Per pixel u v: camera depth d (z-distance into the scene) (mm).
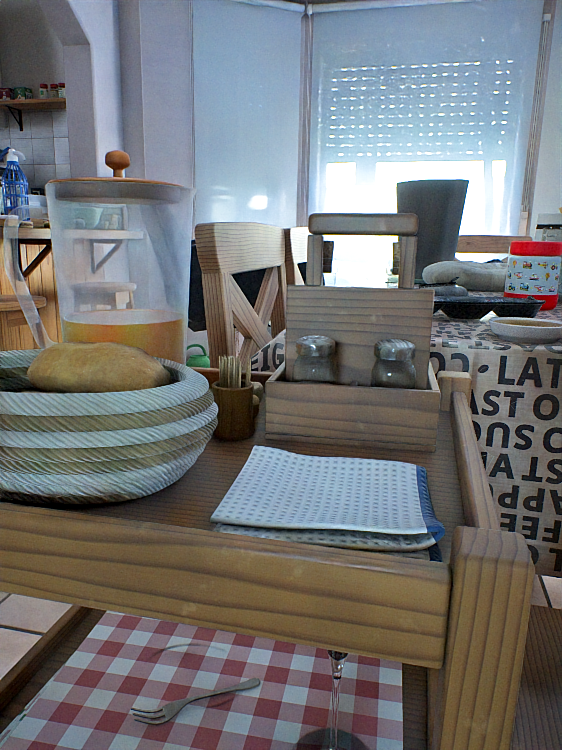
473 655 274
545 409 732
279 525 333
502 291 1515
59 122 3543
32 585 335
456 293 1180
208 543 302
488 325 908
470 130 3510
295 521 337
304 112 3747
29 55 3494
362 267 3842
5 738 556
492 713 278
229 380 511
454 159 3566
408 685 647
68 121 3218
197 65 3421
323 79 3638
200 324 2573
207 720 575
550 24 3326
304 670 643
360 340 542
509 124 3454
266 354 793
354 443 505
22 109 3561
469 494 367
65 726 565
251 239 1107
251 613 304
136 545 312
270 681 627
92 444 356
